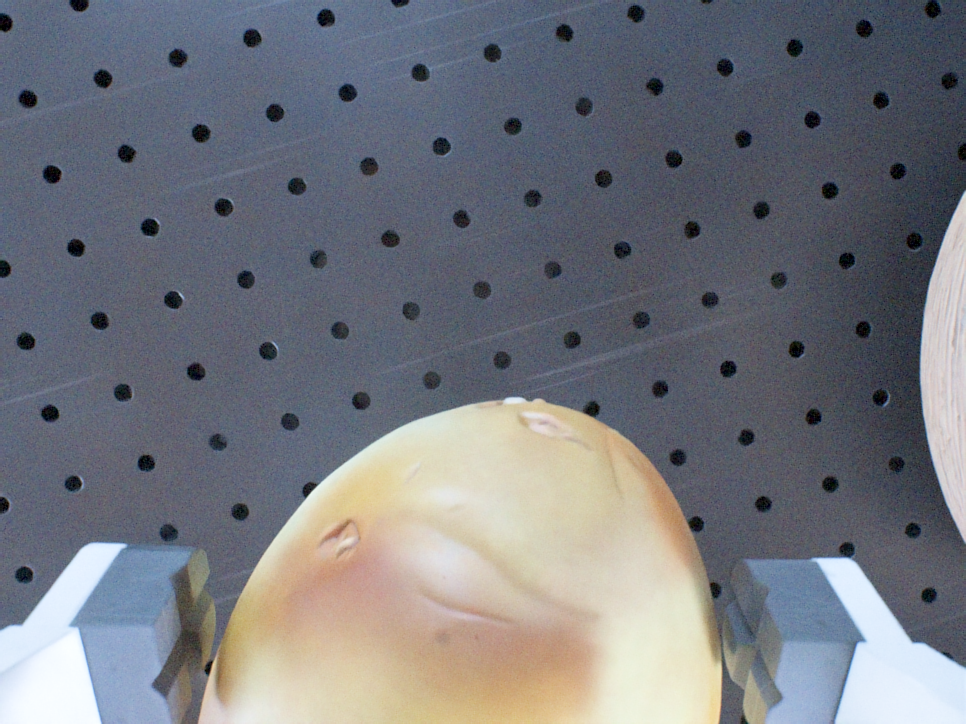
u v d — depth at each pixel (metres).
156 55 0.253
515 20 0.258
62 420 0.259
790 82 0.265
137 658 0.089
